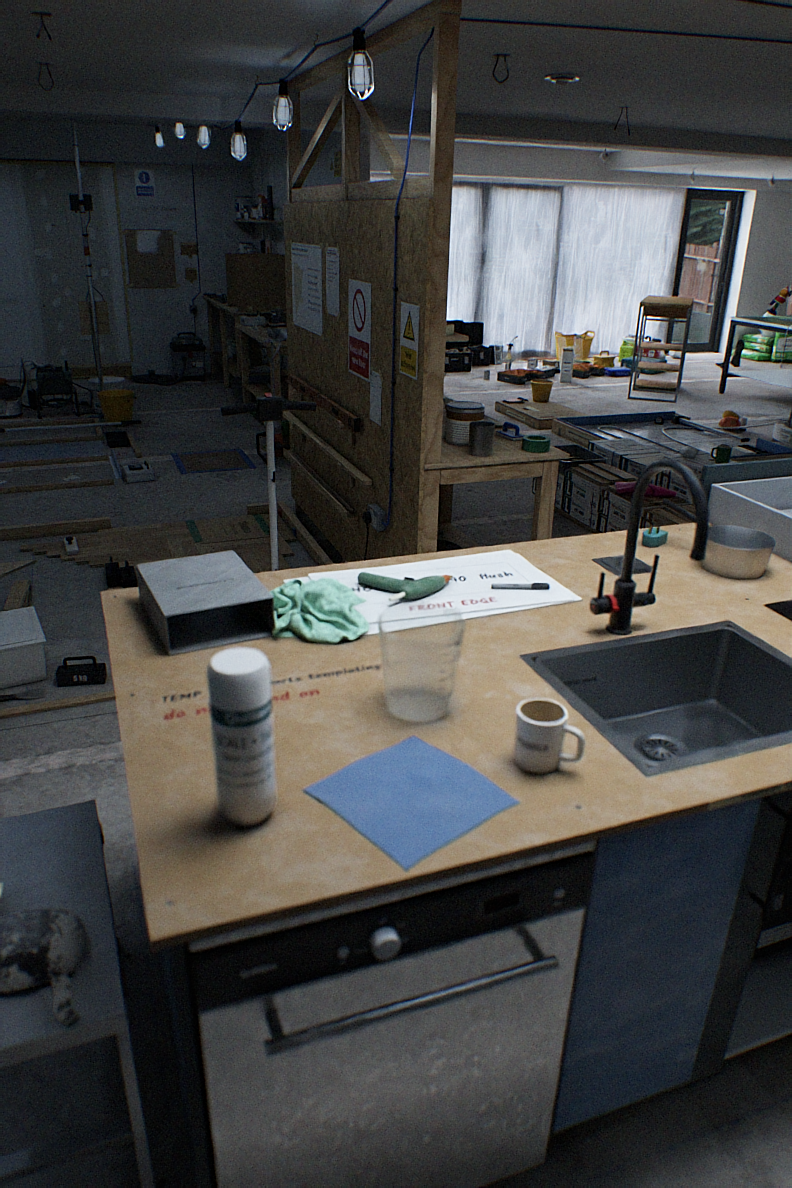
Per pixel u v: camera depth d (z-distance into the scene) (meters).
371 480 3.706
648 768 1.363
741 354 12.006
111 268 9.058
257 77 4.153
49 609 3.916
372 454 3.695
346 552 4.261
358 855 1.165
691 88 4.185
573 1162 1.653
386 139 3.244
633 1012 1.479
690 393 9.376
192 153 8.832
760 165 8.972
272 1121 1.234
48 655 3.510
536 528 3.513
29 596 4.007
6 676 3.239
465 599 1.940
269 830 1.208
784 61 3.425
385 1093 1.300
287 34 3.199
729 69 3.646
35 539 4.747
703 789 1.317
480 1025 1.316
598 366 10.351
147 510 5.259
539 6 2.690
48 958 1.415
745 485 2.507
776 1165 1.652
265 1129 1.236
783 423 7.023
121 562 4.422
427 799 1.280
